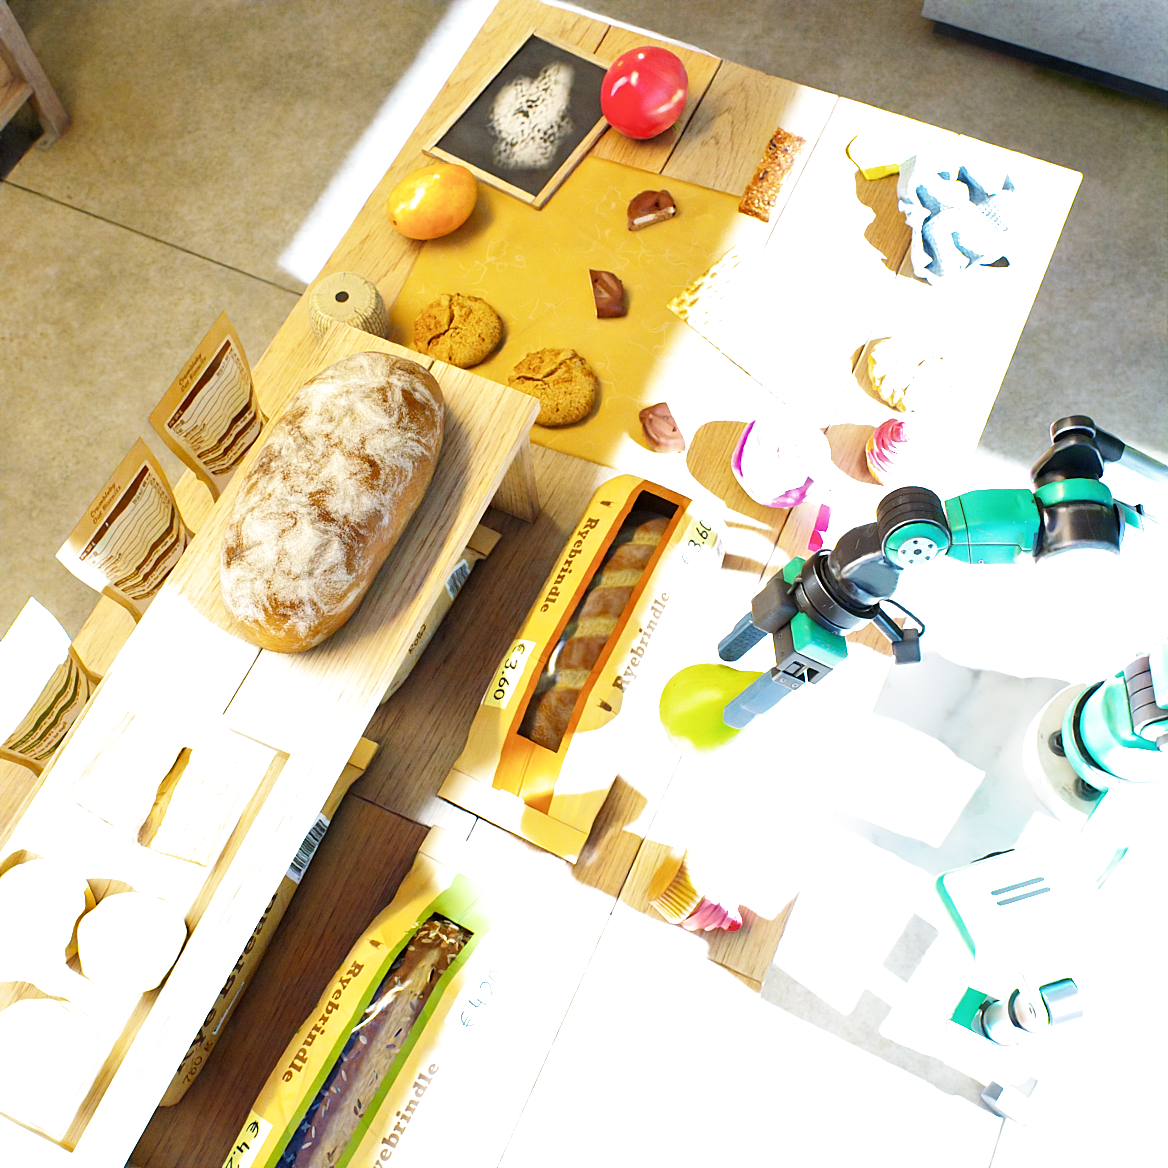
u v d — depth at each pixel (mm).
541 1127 1031
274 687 986
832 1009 1838
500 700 1101
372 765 1156
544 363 1291
